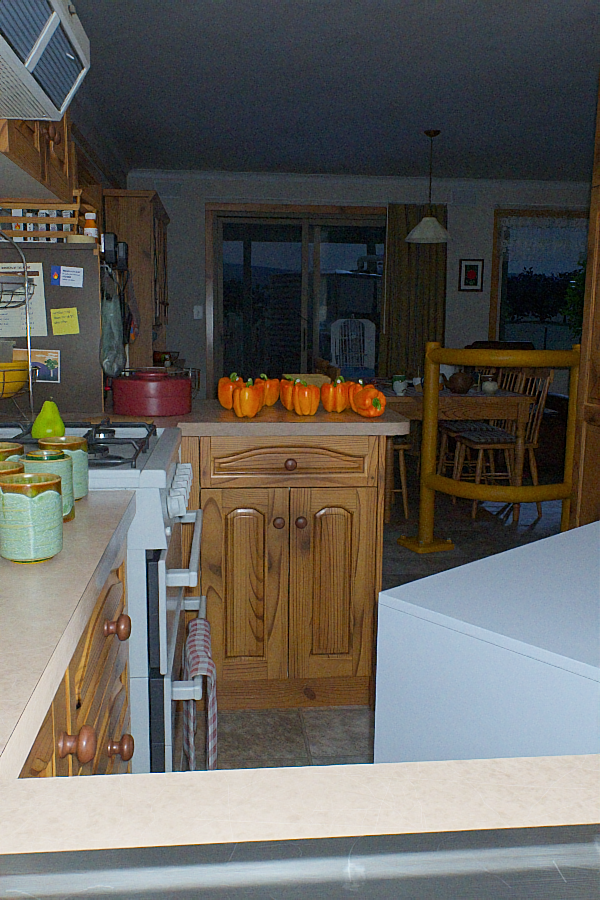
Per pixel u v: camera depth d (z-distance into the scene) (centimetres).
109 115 474.4
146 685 133.1
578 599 114.7
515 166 612.0
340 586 228.3
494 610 109.9
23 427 162.5
